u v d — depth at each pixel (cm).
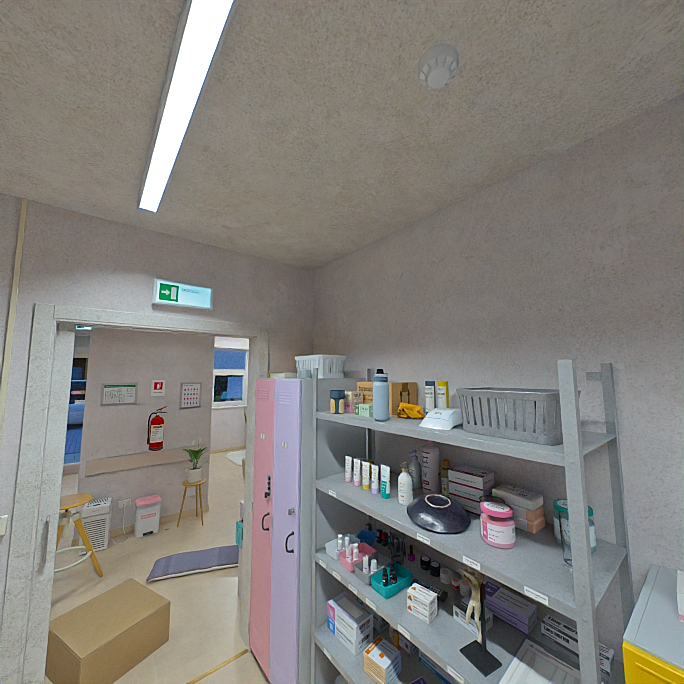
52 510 154.4
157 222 177.2
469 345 146.7
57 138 114.1
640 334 100.6
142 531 347.2
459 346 150.7
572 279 116.1
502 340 134.9
